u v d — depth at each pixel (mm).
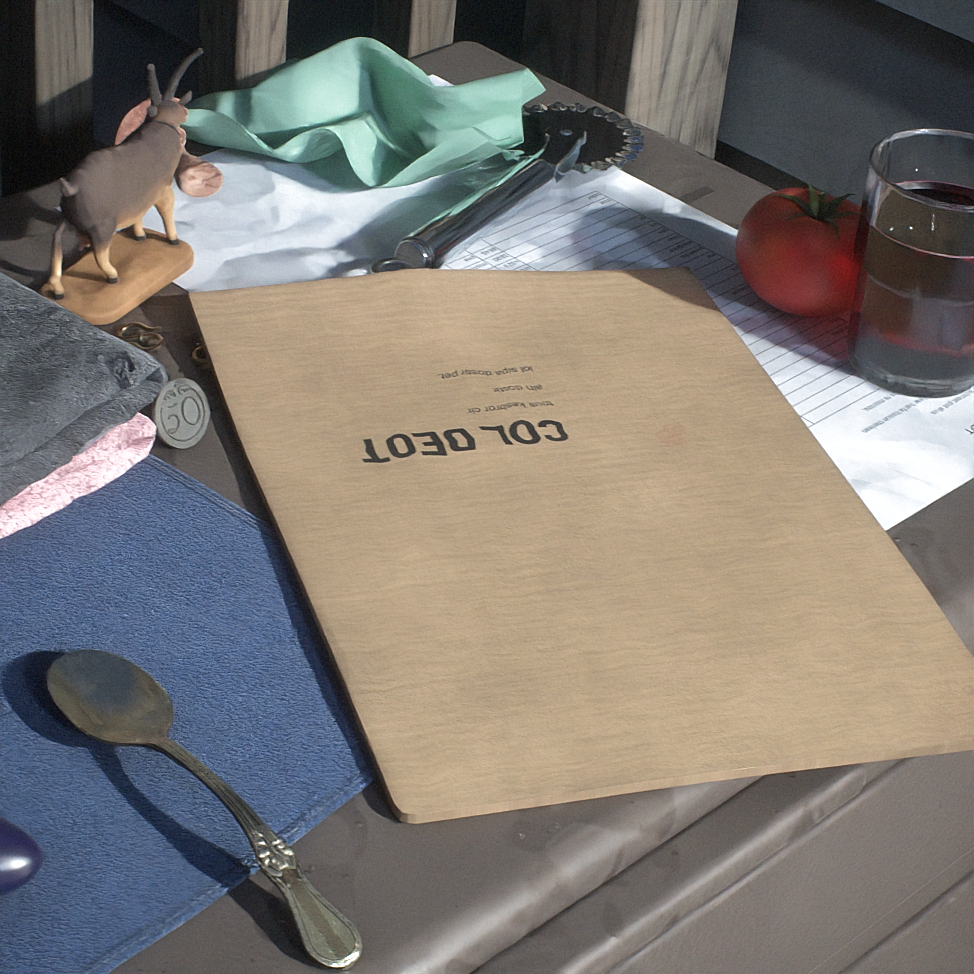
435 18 1370
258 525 865
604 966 736
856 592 857
